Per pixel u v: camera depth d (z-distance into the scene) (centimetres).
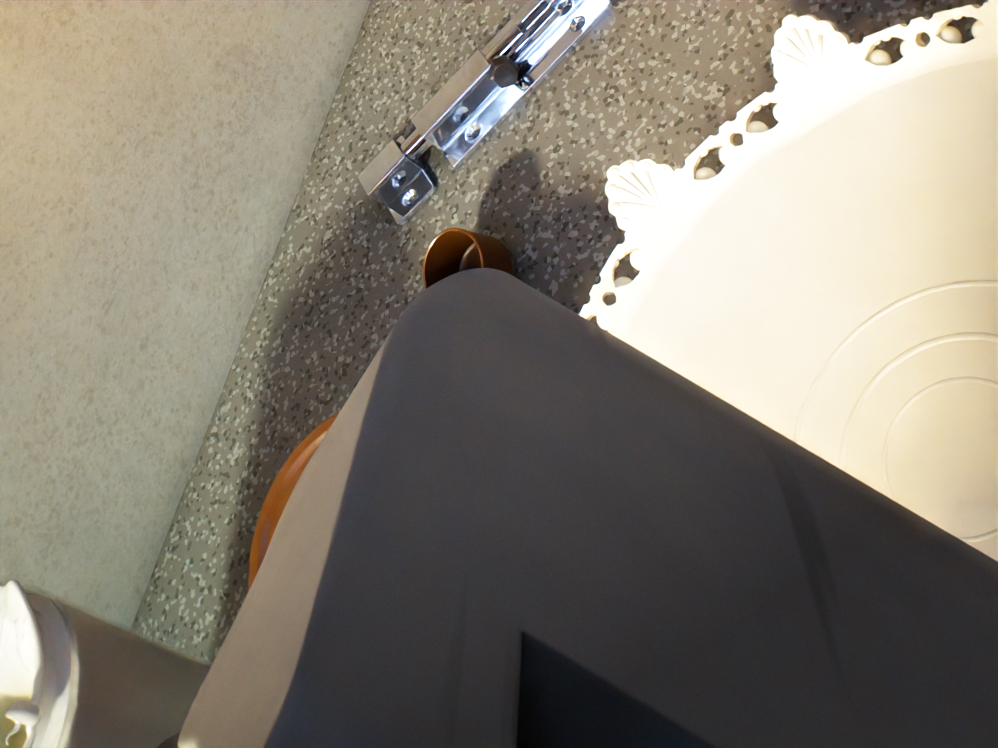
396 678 7.6
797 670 9.8
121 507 69.7
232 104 75.0
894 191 45.4
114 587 69.3
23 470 66.8
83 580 68.3
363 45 78.2
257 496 67.0
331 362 68.0
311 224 73.9
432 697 7.6
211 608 65.5
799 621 10.4
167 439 71.5
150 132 71.9
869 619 11.0
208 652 64.4
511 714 7.8
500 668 8.1
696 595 10.0
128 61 71.4
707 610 9.9
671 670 9.0
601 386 12.4
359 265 69.9
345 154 74.7
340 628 7.7
